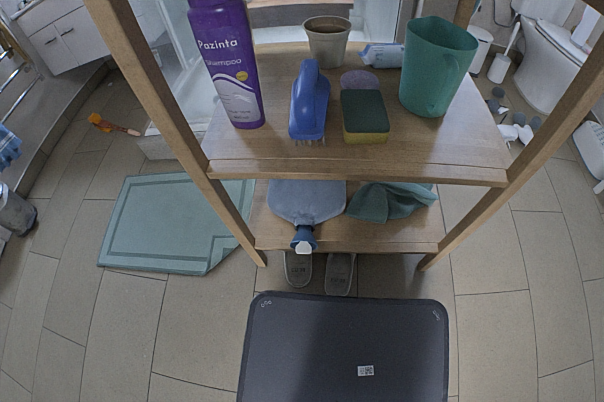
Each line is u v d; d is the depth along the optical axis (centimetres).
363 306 48.1
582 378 48.0
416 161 35.3
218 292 75.5
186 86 111.4
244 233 56.5
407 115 40.0
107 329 69.8
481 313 65.9
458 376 58.2
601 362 48.4
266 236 65.1
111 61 153.2
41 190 104.4
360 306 48.1
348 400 39.6
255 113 37.3
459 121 39.0
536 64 95.7
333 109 41.4
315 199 63.0
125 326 70.5
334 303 48.8
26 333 66.9
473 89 43.4
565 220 76.9
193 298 74.8
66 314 72.0
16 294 75.4
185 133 30.5
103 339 68.1
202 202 90.9
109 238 86.0
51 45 91.1
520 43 111.2
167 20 88.5
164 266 79.5
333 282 73.5
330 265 75.7
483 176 33.5
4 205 75.0
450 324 65.7
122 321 71.3
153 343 68.0
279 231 65.5
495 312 65.4
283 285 75.6
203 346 67.6
